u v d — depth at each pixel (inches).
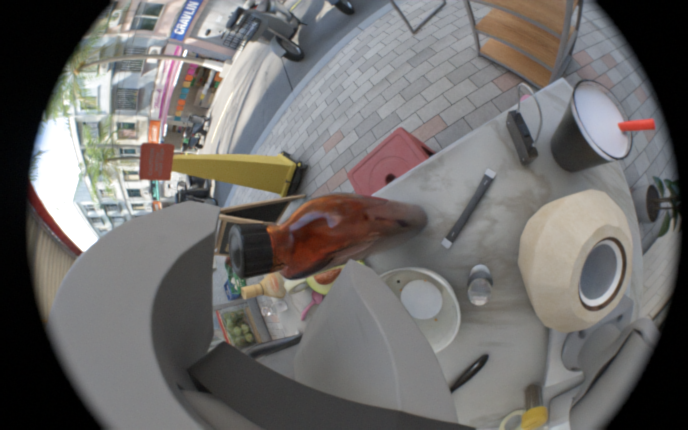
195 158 34.76
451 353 8.05
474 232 7.73
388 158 22.85
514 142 6.05
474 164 7.57
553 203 3.99
